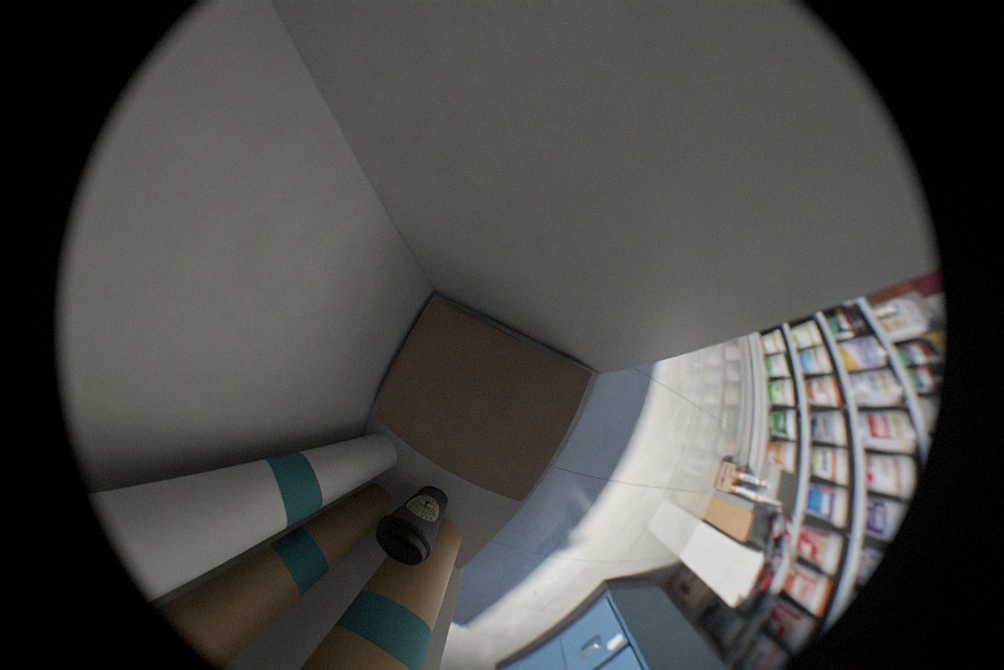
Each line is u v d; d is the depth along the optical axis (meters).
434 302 0.343
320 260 0.106
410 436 0.250
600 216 0.071
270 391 0.067
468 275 0.229
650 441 0.515
